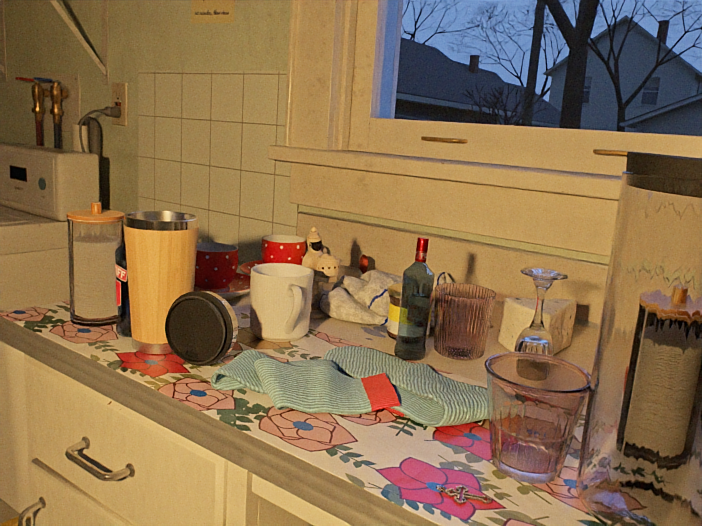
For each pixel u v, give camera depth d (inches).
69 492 33.02
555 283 39.98
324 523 22.74
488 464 21.46
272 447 21.85
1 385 37.93
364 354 30.56
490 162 44.12
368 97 49.52
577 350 34.22
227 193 57.90
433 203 44.64
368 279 39.31
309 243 36.11
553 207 39.56
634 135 38.35
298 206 53.11
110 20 65.55
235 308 37.26
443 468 20.99
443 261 44.61
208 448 24.00
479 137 44.38
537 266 40.54
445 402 24.34
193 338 27.89
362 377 27.81
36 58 75.14
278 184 53.96
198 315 27.71
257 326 31.98
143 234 27.66
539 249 41.18
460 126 45.14
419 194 45.23
